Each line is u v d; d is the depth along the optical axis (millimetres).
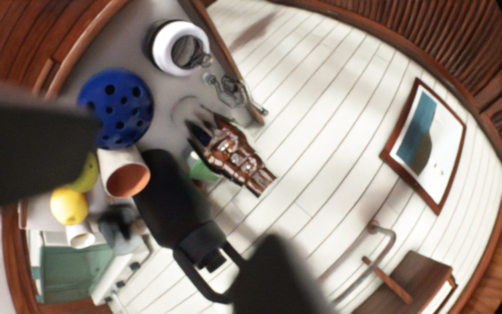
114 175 268
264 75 588
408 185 339
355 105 451
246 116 514
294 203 450
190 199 274
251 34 674
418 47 318
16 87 327
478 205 179
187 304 462
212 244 244
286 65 568
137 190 266
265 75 587
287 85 547
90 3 419
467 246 167
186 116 279
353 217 383
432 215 281
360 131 430
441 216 263
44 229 192
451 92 301
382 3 309
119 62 183
